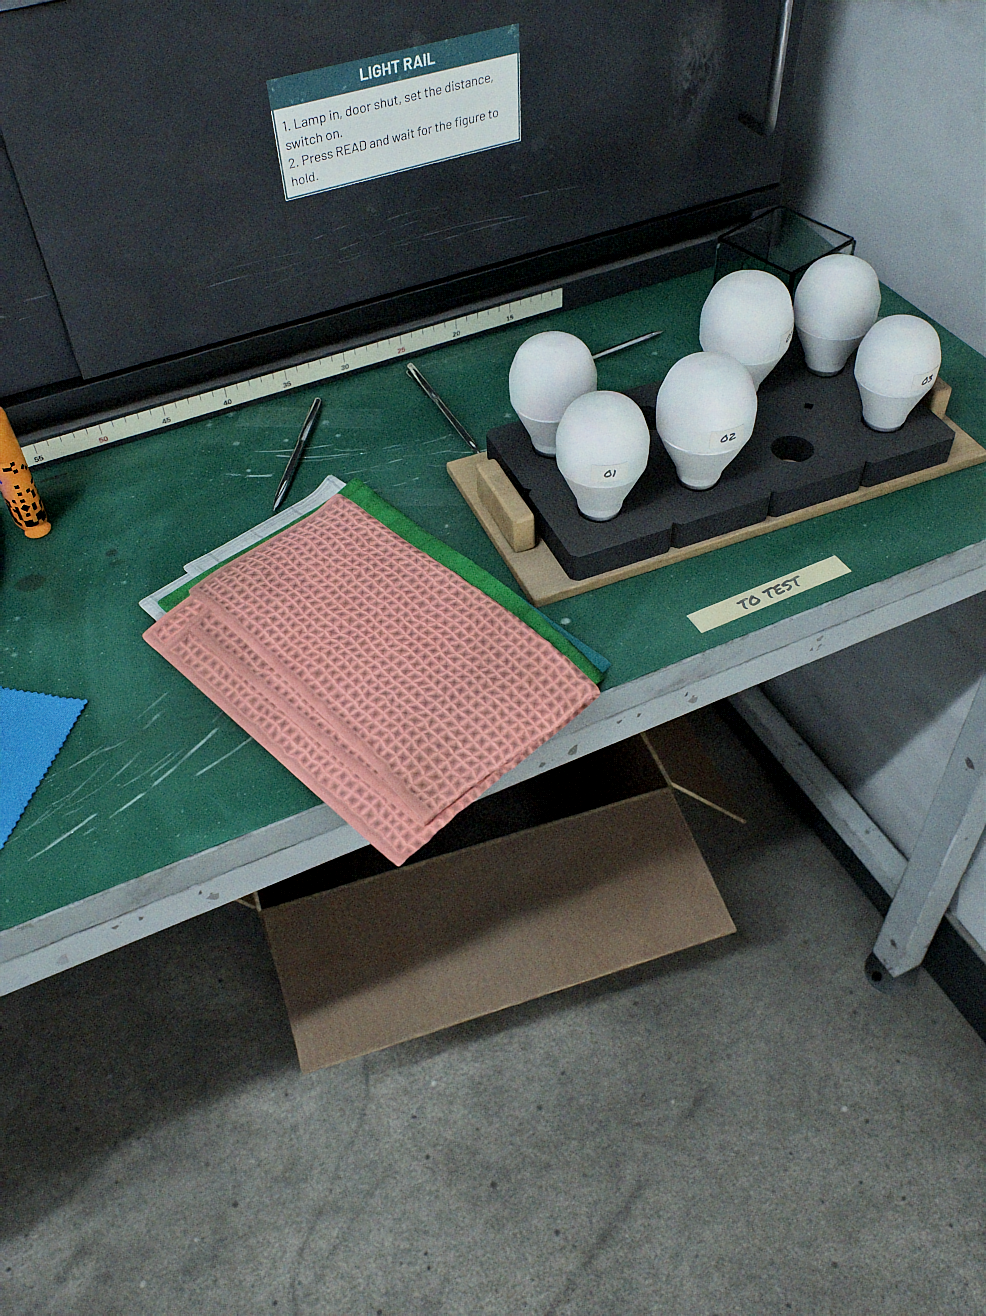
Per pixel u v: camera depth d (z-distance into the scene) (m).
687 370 0.775
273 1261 1.251
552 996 1.438
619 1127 1.330
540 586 0.809
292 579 0.804
